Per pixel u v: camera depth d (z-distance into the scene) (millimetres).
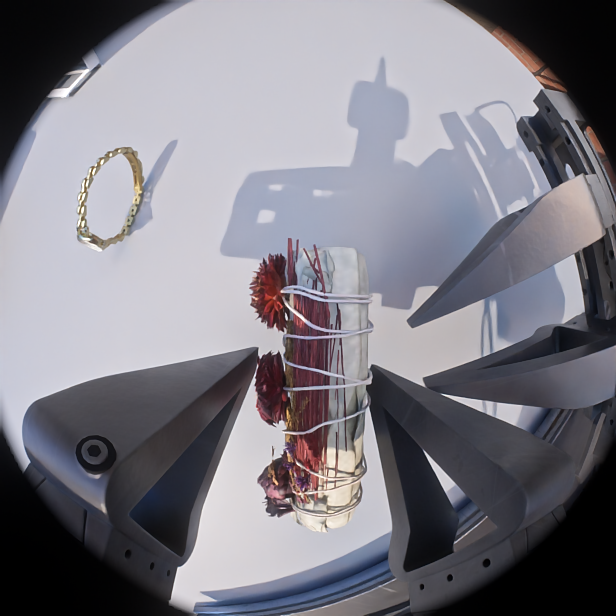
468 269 68
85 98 127
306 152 153
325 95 156
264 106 150
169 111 142
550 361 54
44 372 125
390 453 66
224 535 141
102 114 132
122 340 137
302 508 74
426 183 164
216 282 146
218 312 146
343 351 75
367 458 155
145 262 140
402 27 172
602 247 60
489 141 176
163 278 142
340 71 158
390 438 69
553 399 51
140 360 139
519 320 174
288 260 80
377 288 157
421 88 168
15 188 115
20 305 121
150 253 141
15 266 119
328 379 73
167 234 142
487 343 168
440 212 164
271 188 151
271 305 86
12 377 115
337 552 152
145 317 140
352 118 158
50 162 124
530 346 73
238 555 141
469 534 118
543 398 53
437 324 162
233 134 148
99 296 135
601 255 62
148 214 141
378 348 157
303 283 76
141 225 140
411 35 172
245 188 149
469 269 67
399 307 159
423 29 176
